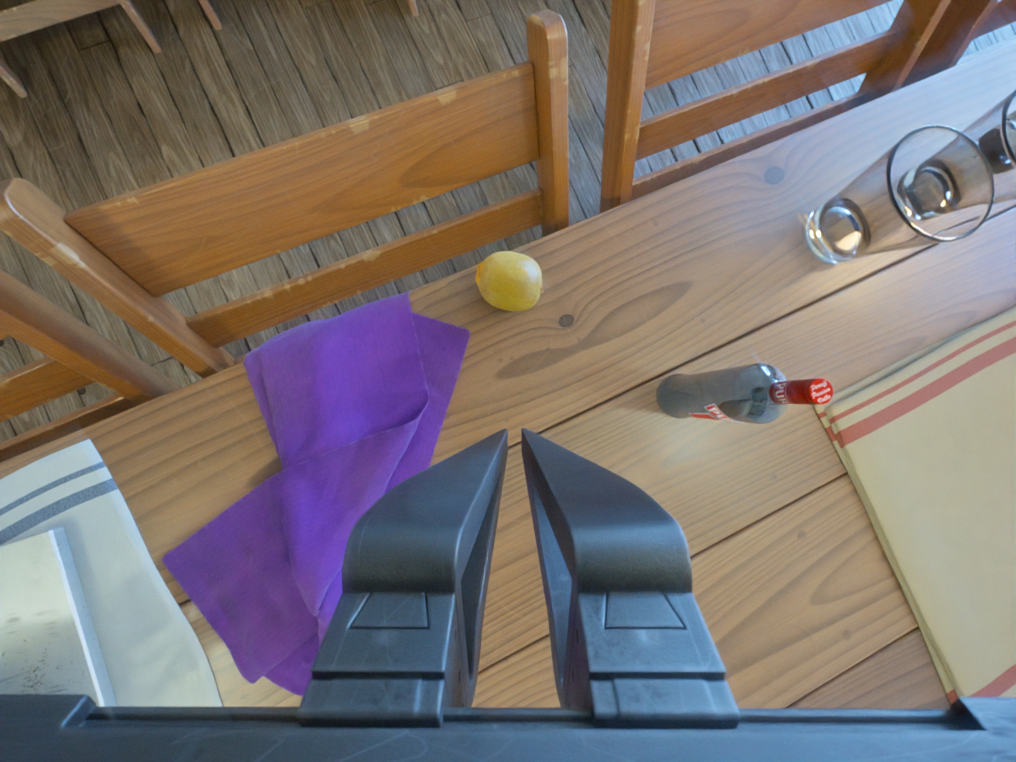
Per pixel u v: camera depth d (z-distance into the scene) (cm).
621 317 37.3
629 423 36.8
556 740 5.1
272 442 33.6
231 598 32.6
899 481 38.4
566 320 36.8
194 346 41.2
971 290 41.3
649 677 5.7
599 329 37.0
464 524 7.3
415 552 6.8
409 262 46.1
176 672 31.9
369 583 6.8
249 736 5.2
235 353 105.6
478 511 8.7
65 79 105.1
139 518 32.3
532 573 35.2
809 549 37.9
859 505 38.7
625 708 5.4
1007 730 5.2
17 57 104.2
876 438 38.4
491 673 34.4
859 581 38.3
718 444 37.6
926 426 39.2
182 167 106.8
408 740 5.1
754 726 5.5
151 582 32.1
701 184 38.9
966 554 38.8
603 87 120.2
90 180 104.4
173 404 33.0
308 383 33.0
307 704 5.5
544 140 40.3
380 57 113.9
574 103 119.0
